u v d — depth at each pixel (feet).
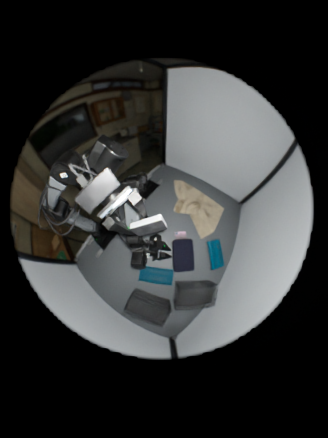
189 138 1.830
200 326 0.558
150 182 2.463
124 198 0.570
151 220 0.732
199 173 2.570
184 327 0.721
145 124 6.250
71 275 0.941
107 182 0.328
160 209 2.172
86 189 0.279
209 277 1.359
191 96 0.834
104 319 0.535
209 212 2.117
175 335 0.574
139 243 1.072
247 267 0.876
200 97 0.773
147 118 5.837
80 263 1.400
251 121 0.575
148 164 7.097
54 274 0.550
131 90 2.524
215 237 1.797
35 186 1.250
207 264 1.511
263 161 0.965
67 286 0.620
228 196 2.393
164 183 2.600
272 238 0.647
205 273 1.416
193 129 1.559
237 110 0.595
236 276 0.977
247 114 0.518
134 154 6.010
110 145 0.379
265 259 0.601
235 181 1.915
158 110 5.043
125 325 0.630
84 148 3.650
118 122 4.184
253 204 1.556
